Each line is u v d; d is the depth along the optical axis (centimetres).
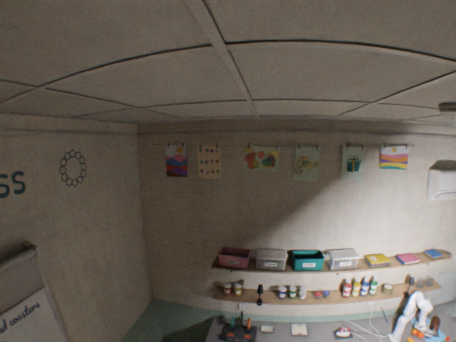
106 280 149.0
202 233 201.1
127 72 51.6
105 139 158.5
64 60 36.6
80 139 131.7
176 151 194.8
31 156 92.6
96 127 147.5
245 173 188.3
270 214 187.7
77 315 110.9
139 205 208.0
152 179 205.3
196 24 30.8
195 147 194.2
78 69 43.5
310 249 184.0
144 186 207.8
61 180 115.2
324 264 174.6
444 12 17.4
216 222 197.4
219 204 195.2
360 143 167.8
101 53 37.3
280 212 185.9
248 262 185.8
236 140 187.0
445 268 156.8
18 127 83.0
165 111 128.0
